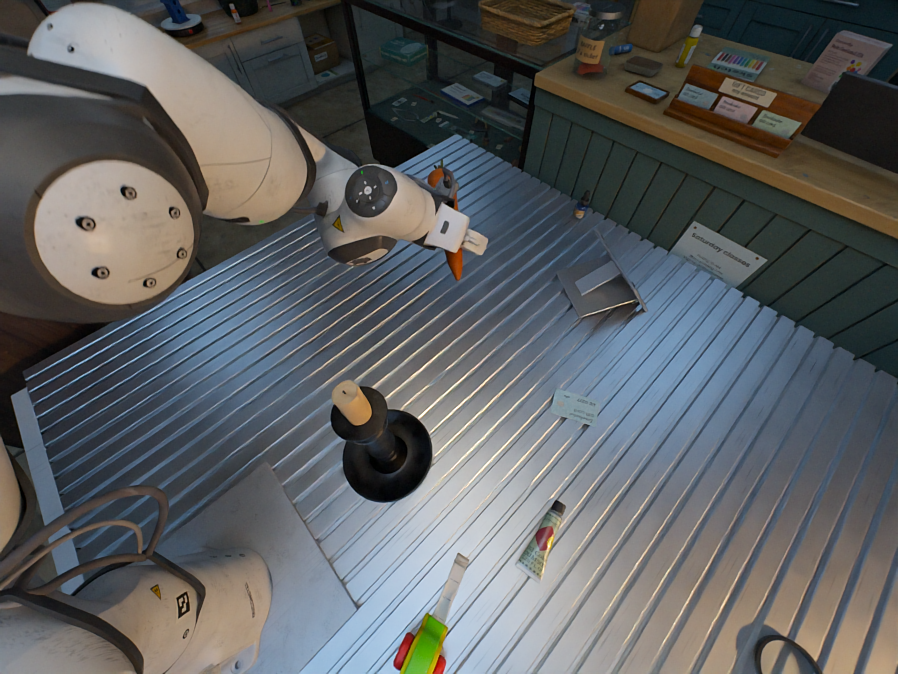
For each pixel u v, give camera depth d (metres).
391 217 0.467
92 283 0.156
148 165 0.166
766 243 0.950
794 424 0.650
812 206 0.829
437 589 0.529
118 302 0.172
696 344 0.741
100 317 0.171
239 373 0.736
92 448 0.655
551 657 0.486
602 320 0.793
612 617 0.507
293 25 2.526
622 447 0.633
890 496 0.581
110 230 0.152
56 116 0.142
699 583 0.535
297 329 0.785
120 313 0.177
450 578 0.532
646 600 0.516
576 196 1.310
